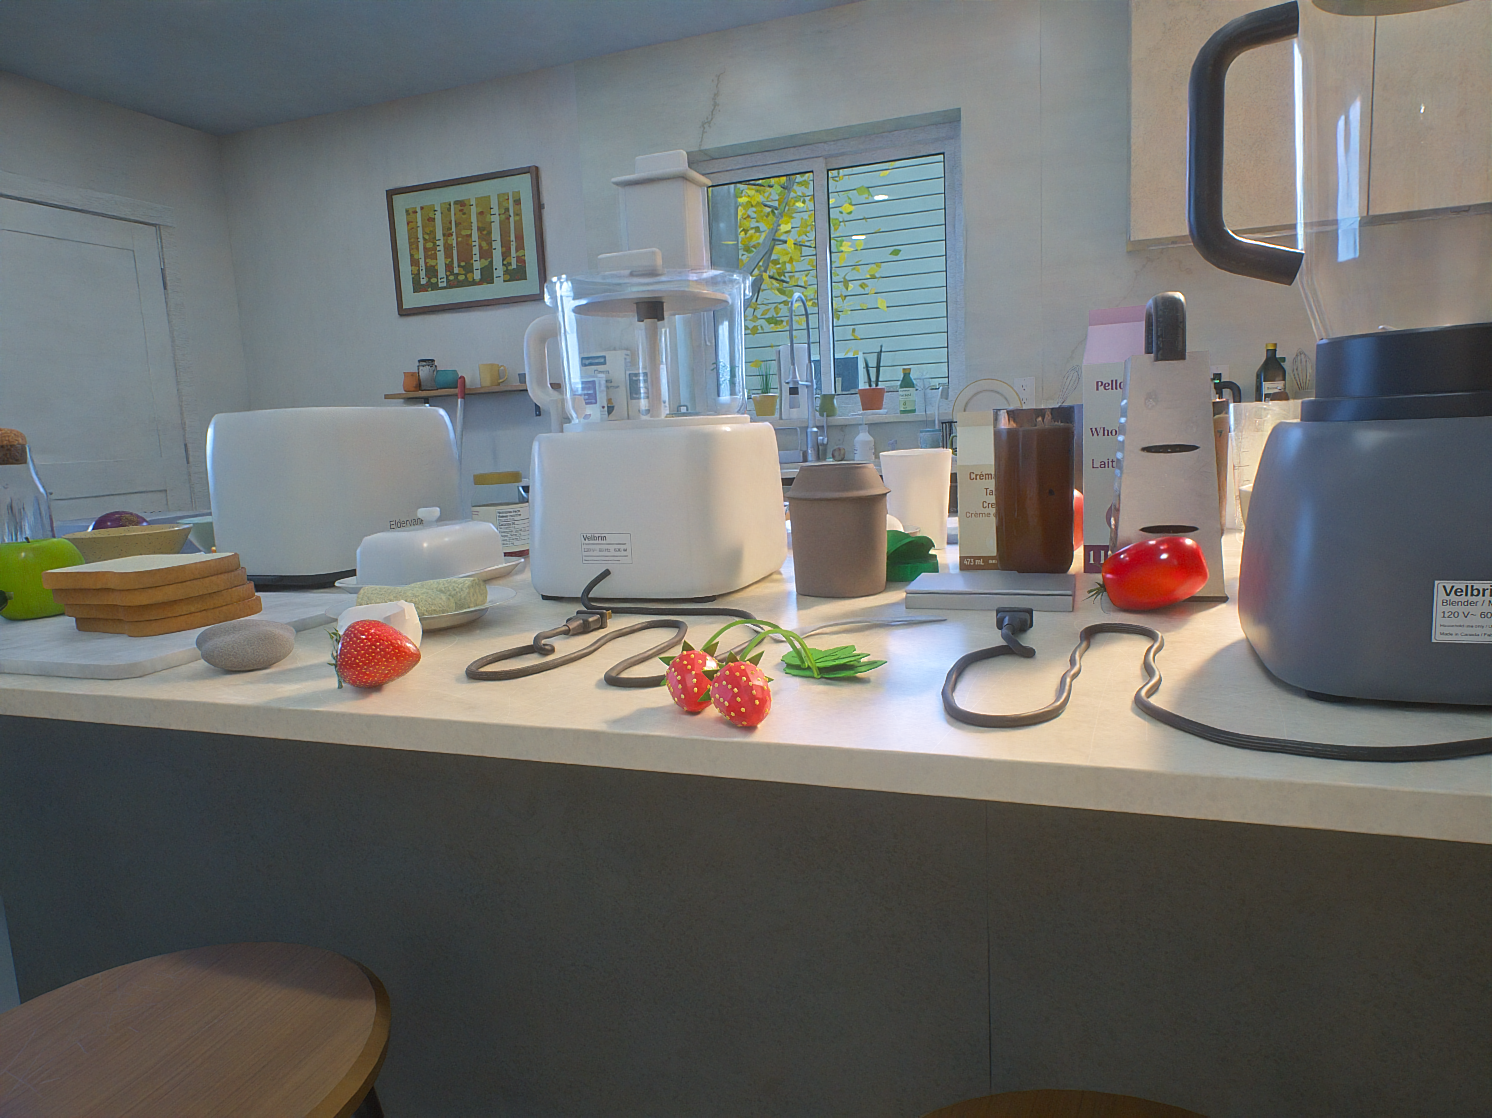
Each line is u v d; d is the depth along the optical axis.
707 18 3.385
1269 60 2.624
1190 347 3.117
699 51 3.532
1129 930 0.704
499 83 3.846
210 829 1.029
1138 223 2.795
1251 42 0.496
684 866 0.829
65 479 3.736
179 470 4.200
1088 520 0.856
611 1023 0.881
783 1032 0.819
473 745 0.511
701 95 3.554
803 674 0.562
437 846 0.922
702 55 3.530
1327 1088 0.673
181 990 0.757
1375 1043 0.658
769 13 3.370
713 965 0.834
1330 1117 0.675
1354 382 0.480
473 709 0.530
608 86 3.675
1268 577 0.492
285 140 4.250
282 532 0.998
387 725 0.530
